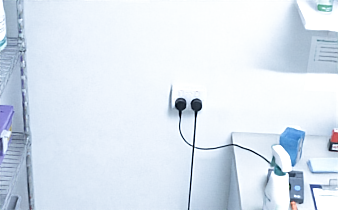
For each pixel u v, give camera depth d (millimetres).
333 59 2376
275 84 2426
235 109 2473
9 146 2389
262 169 2306
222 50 2370
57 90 2448
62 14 2318
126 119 2498
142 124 2506
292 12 2303
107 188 2635
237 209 2322
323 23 2064
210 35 2345
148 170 2596
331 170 2290
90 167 2593
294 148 2299
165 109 2477
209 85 2431
